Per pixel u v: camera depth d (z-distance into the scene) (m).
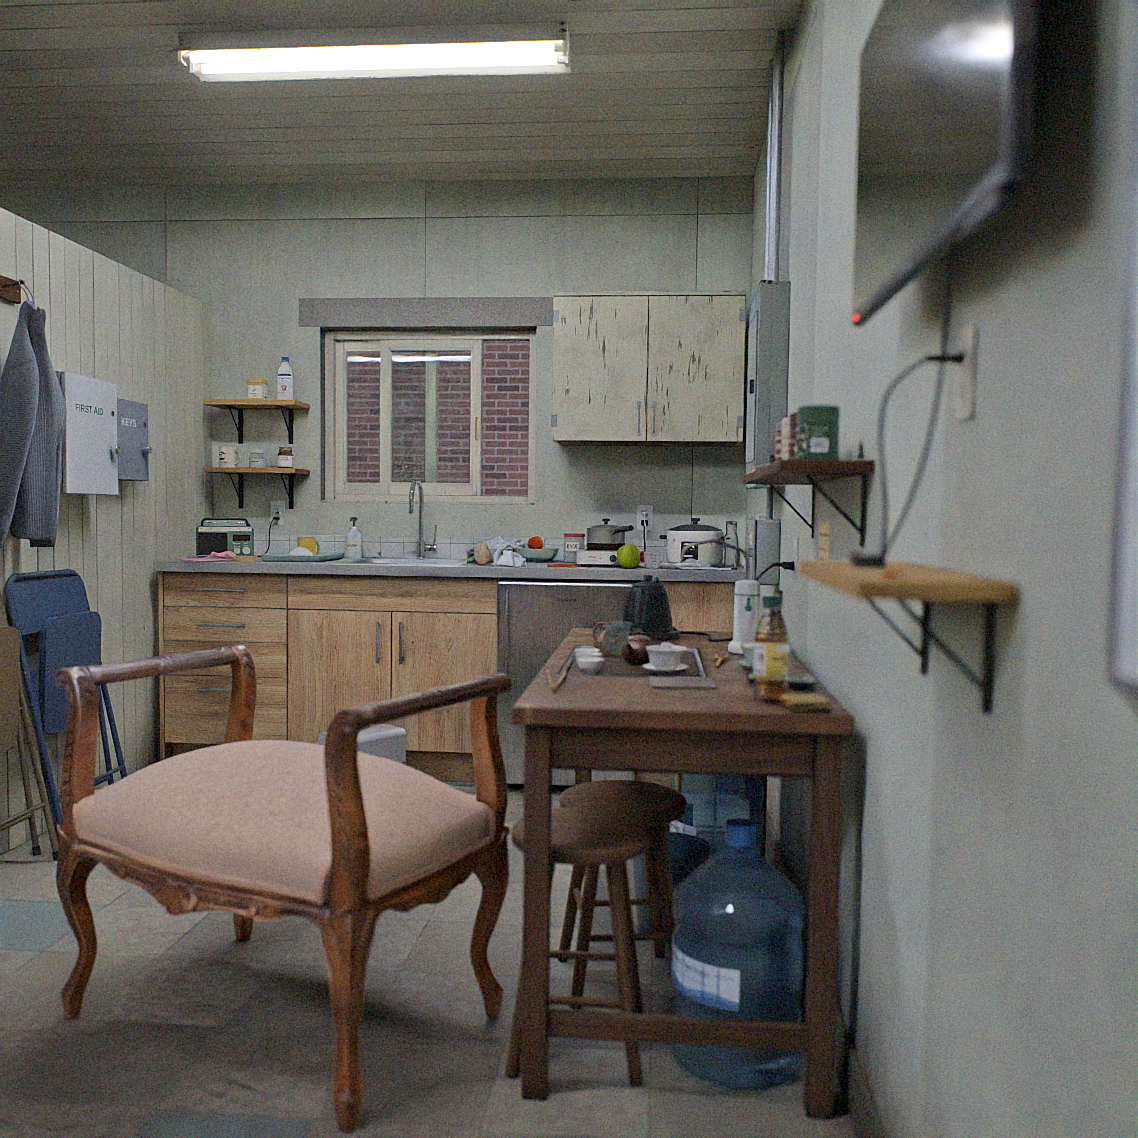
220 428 4.722
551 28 3.070
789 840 2.890
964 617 1.285
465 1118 1.873
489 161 4.309
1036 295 1.057
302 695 4.125
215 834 1.944
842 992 2.053
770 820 3.328
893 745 1.653
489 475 9.666
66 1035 2.149
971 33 1.011
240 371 4.698
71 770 2.189
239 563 4.076
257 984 2.390
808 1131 1.848
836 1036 2.033
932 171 1.149
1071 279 0.967
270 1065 2.043
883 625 1.742
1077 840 0.931
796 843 2.748
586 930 2.299
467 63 3.178
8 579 3.238
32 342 3.144
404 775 2.152
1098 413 0.902
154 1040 2.133
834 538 2.242
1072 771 0.944
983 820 1.196
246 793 2.009
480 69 3.238
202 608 4.142
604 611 3.957
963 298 1.314
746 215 4.459
